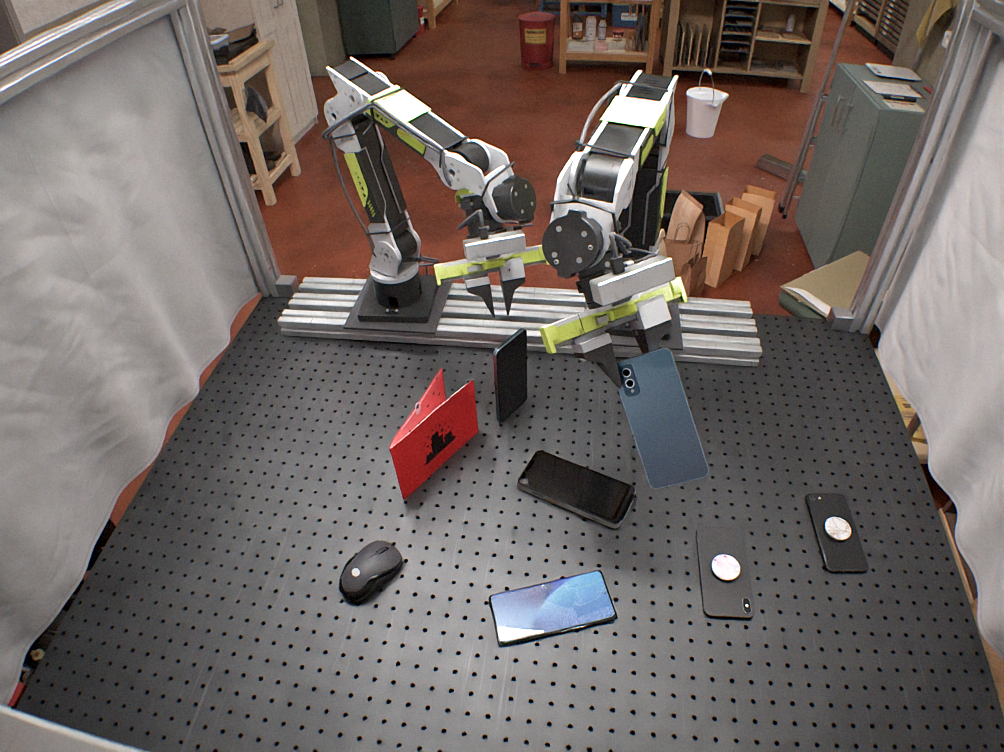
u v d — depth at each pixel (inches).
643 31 190.40
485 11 274.76
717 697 28.54
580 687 29.28
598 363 29.49
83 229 32.61
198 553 35.21
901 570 32.64
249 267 51.70
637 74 32.90
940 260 37.13
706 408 42.15
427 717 28.48
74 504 33.97
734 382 43.85
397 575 34.02
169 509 37.51
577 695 29.01
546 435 40.96
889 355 43.51
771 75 186.59
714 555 33.79
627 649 30.55
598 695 28.96
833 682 28.57
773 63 194.47
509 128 168.27
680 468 29.39
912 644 29.54
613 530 35.61
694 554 34.24
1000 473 30.62
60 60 26.90
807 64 181.75
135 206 36.96
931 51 95.01
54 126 29.37
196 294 44.26
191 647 31.05
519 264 38.51
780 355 45.73
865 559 33.00
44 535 31.07
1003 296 31.59
